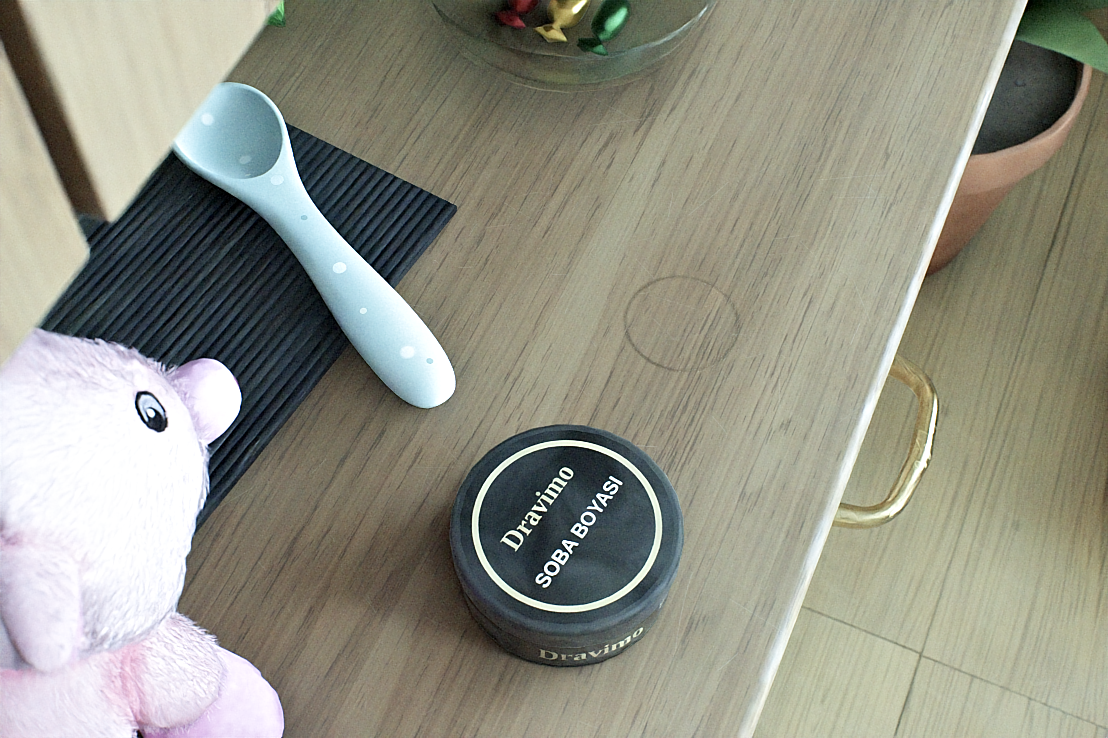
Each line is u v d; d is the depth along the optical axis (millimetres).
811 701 1373
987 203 1492
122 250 667
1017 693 1380
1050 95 1443
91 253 666
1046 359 1580
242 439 615
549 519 555
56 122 233
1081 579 1442
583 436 575
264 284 658
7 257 228
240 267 663
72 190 249
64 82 226
